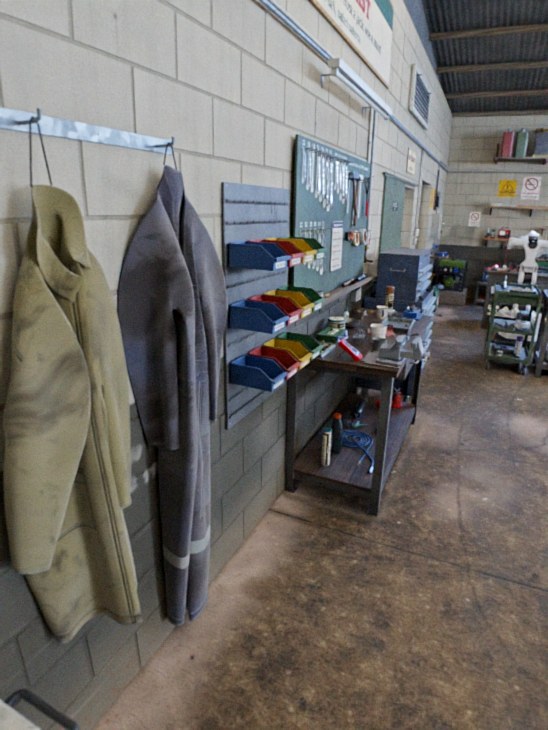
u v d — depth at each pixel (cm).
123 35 112.7
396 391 352.4
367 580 207.2
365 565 216.3
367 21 283.8
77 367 101.7
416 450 323.2
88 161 109.8
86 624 132.9
